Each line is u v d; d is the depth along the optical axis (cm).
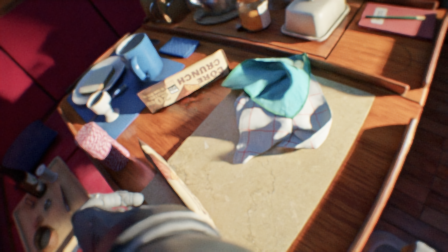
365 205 26.0
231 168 35.2
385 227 80.1
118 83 61.4
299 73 40.2
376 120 31.8
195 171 37.0
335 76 39.1
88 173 88.3
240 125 37.3
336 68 38.4
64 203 71.5
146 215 9.3
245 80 42.5
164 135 44.4
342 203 27.3
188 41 59.9
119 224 9.1
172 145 42.2
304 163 31.8
